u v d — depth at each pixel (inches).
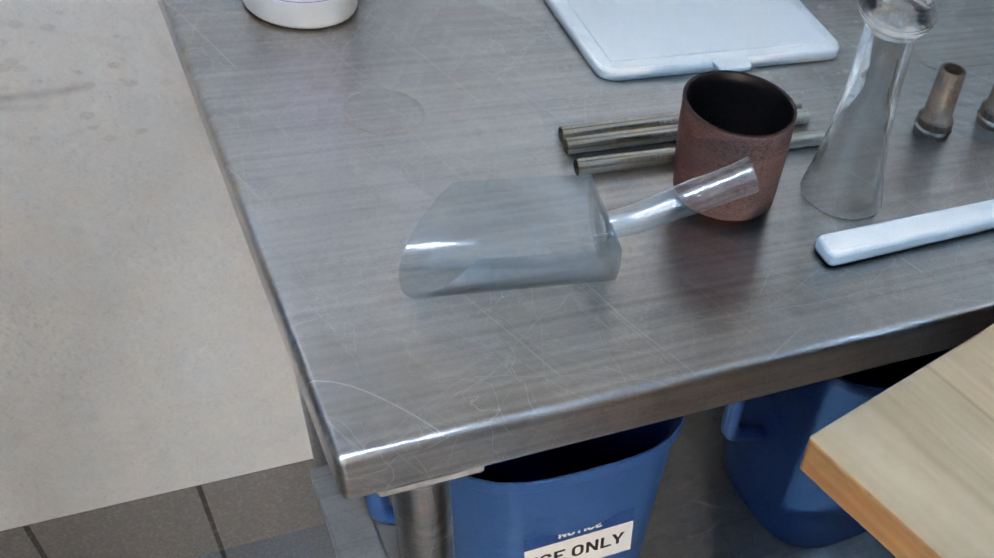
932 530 22.58
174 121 39.50
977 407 25.22
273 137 28.85
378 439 23.27
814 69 36.59
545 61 33.69
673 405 26.83
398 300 25.98
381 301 25.85
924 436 24.27
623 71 33.62
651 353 26.54
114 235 41.86
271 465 55.67
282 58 31.13
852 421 24.13
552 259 27.99
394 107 30.71
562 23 35.01
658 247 29.12
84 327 44.37
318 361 24.30
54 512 51.33
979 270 31.30
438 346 25.30
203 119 29.89
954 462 23.95
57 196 39.64
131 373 47.22
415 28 33.43
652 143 31.94
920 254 31.23
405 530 28.80
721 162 28.37
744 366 27.04
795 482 50.16
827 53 36.91
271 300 25.85
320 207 27.50
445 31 33.65
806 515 51.72
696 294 28.23
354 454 22.96
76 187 39.71
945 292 30.34
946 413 24.88
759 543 53.97
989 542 22.68
